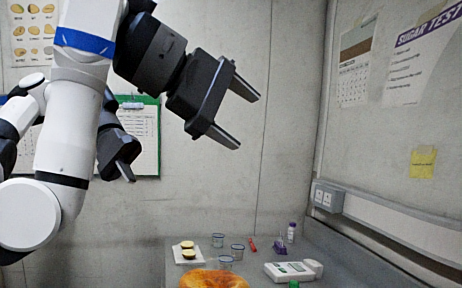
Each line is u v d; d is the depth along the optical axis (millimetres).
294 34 1196
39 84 819
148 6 368
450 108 675
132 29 341
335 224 1166
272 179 1362
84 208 1357
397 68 812
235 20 1173
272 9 1165
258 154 1328
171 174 1333
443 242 644
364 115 971
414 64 763
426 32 749
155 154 1282
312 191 1279
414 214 724
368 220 916
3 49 1156
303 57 1223
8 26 1133
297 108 1281
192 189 1356
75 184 349
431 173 708
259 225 1421
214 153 1317
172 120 1270
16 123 746
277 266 978
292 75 1242
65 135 335
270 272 961
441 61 707
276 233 1437
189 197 1366
